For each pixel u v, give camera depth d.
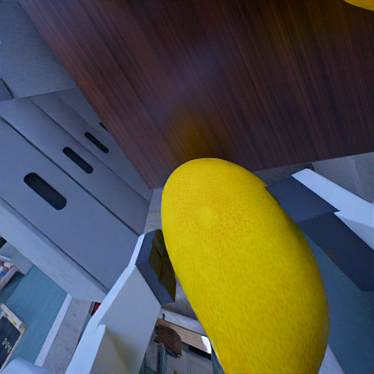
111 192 0.505
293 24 0.052
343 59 0.051
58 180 0.424
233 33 0.059
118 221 0.448
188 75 0.072
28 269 1.797
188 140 0.087
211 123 0.077
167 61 0.072
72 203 0.403
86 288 0.357
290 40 0.054
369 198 0.564
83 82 0.096
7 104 0.497
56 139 0.519
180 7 0.062
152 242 0.061
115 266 0.362
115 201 0.490
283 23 0.053
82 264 0.327
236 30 0.058
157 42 0.070
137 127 0.096
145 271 0.054
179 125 0.084
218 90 0.070
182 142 0.089
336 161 0.617
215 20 0.059
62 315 1.124
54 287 1.399
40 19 0.088
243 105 0.069
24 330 1.184
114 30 0.075
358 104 0.055
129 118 0.095
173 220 0.052
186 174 0.063
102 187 0.497
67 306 1.160
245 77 0.064
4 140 0.410
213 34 0.061
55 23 0.085
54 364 0.970
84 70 0.092
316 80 0.056
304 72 0.056
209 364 2.616
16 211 0.328
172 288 0.052
